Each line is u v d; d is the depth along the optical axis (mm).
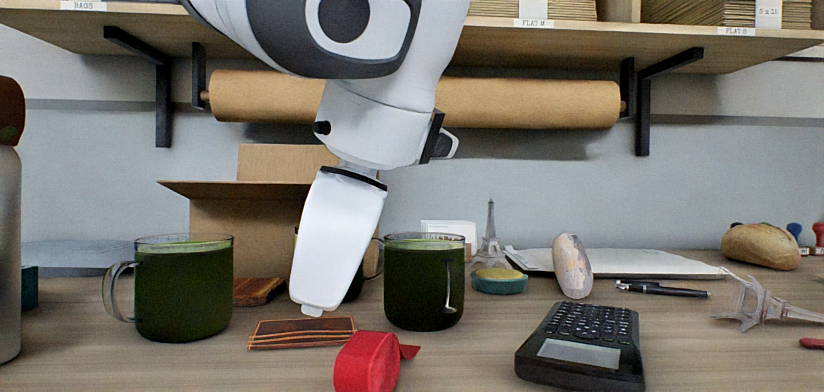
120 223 1003
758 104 1109
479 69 1058
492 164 1062
